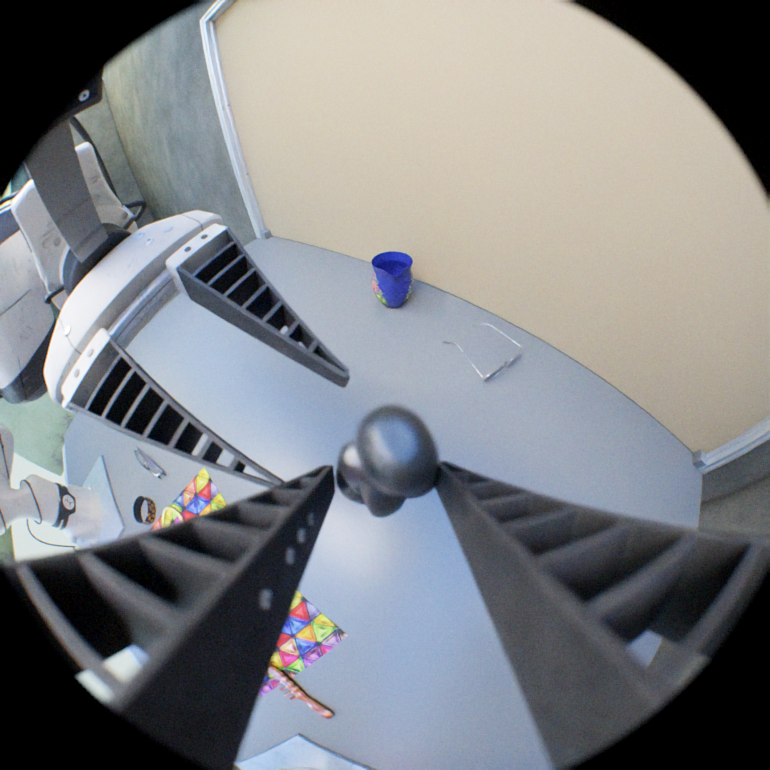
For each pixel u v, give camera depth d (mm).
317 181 574
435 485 85
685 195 114
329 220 683
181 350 592
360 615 285
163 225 91
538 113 192
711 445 275
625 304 335
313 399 490
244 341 587
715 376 220
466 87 212
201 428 75
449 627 267
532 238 390
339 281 689
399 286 538
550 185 287
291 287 691
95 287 66
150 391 73
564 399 464
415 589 307
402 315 602
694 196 100
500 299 553
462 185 392
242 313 96
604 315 388
